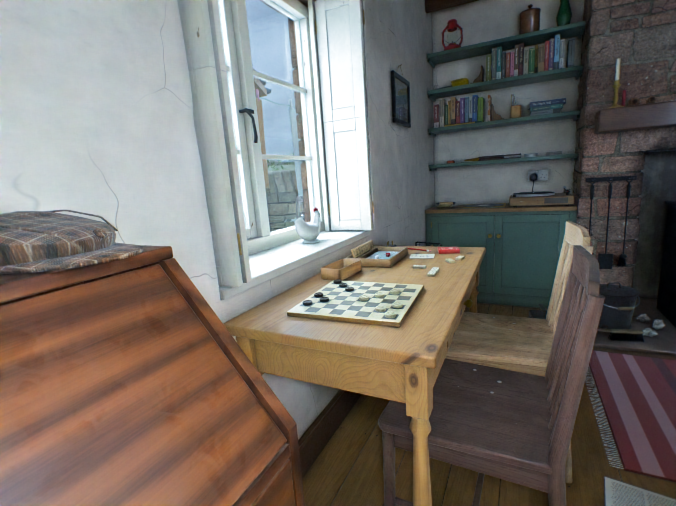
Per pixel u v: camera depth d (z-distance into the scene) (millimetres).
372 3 1922
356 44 1701
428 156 3152
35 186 613
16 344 375
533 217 2752
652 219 2764
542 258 2790
